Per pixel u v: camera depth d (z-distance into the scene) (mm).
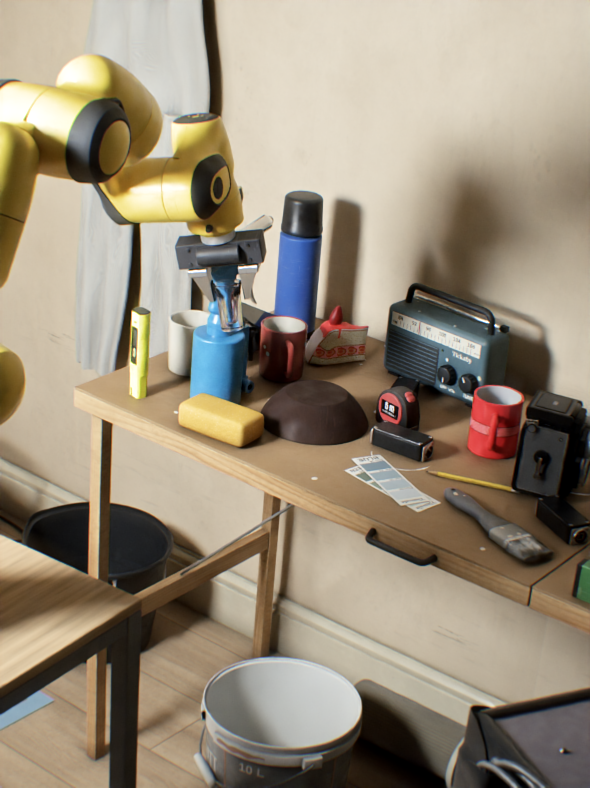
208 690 2910
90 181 1996
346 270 3073
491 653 3100
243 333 2696
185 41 3067
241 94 3116
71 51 3373
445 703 3184
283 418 2633
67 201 3501
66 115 1971
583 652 2962
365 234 3022
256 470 2531
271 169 3120
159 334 3342
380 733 3079
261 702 3038
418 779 3066
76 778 2987
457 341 2765
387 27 2864
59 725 3136
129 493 3627
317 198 2912
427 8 2800
